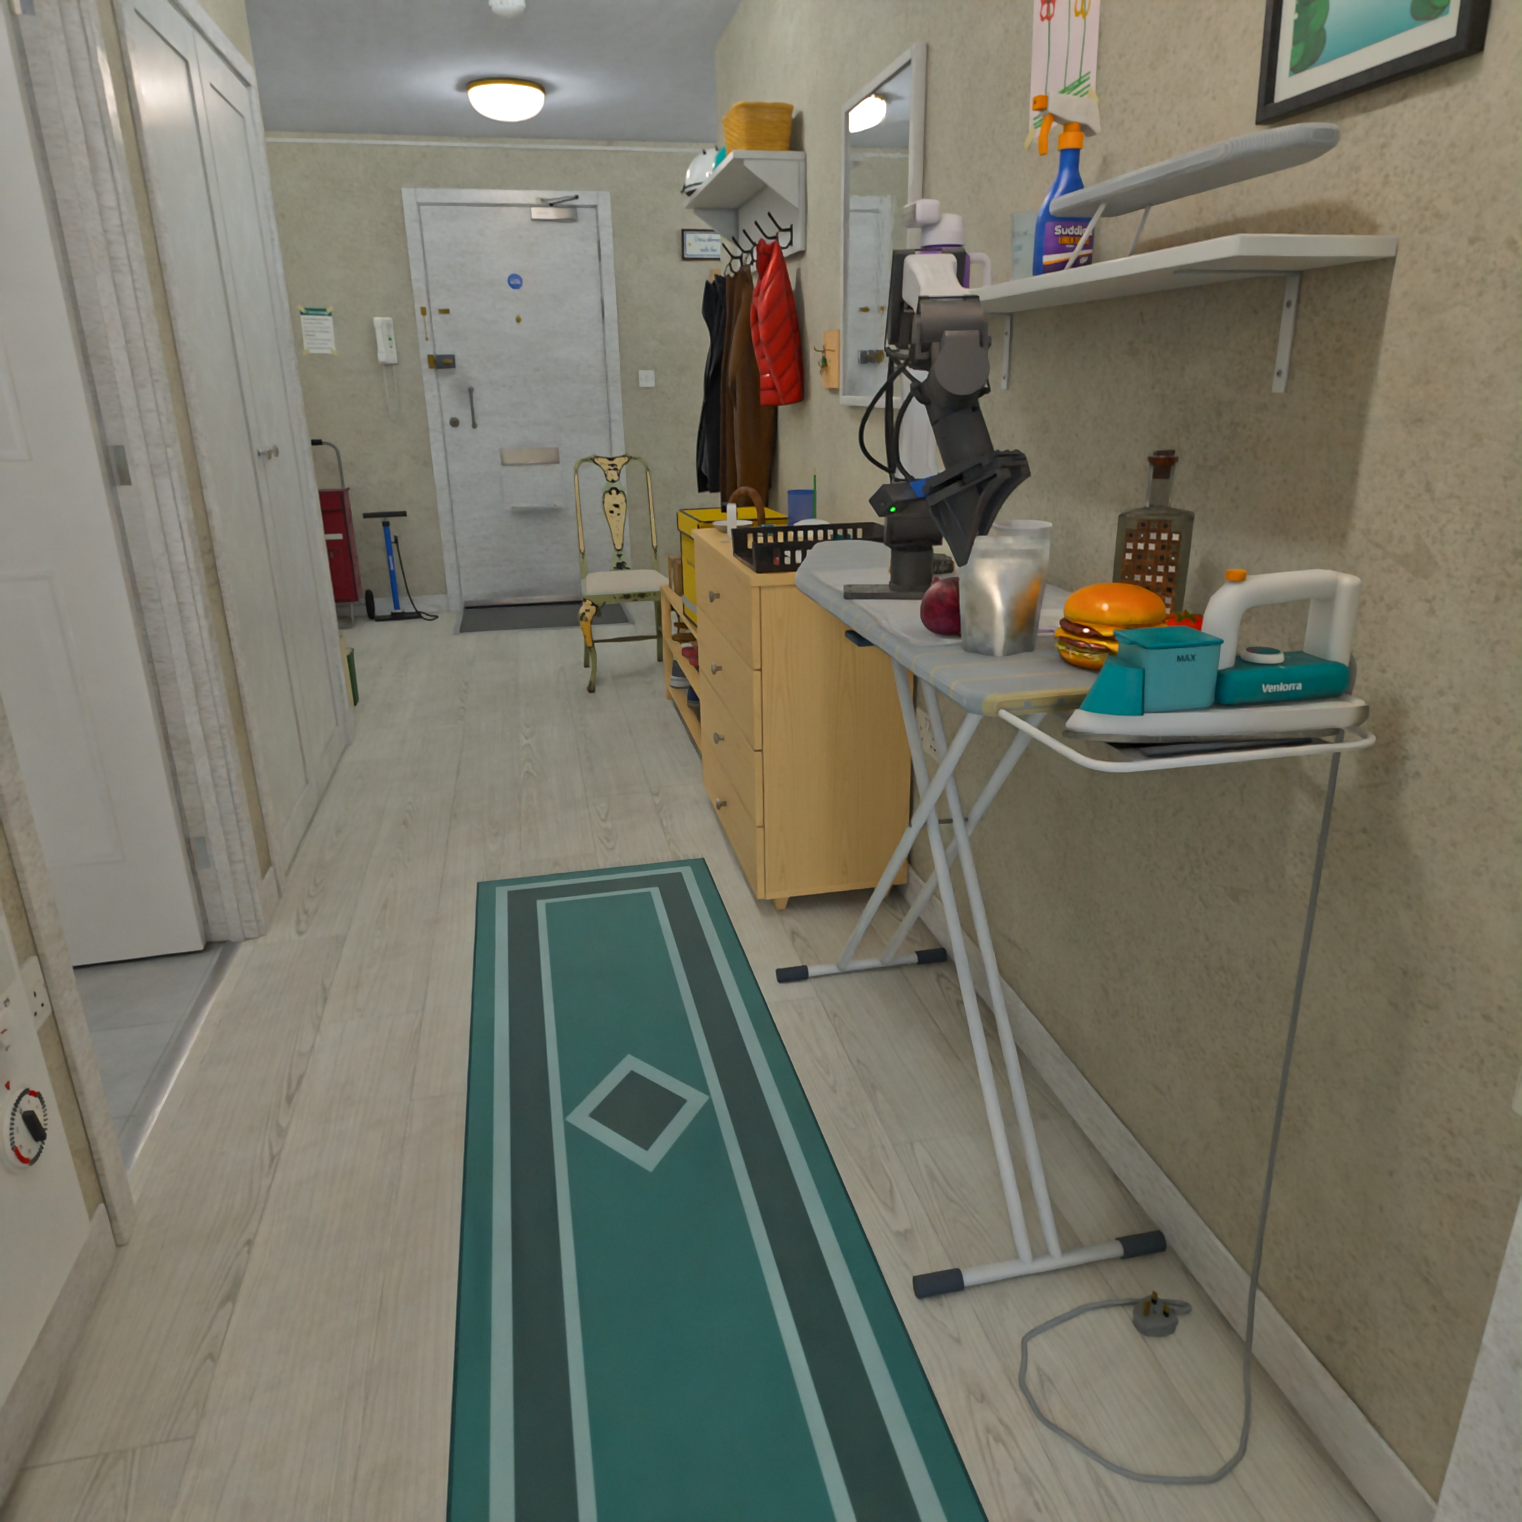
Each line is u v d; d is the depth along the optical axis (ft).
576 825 10.081
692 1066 6.472
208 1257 5.133
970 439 3.886
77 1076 4.887
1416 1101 3.562
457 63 13.446
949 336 3.676
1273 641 4.058
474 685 14.838
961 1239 5.167
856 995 7.226
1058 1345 4.594
